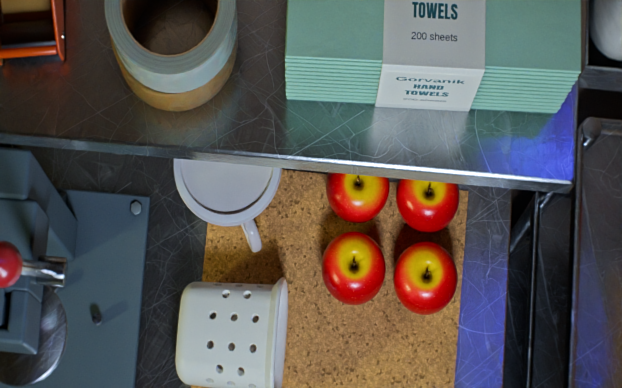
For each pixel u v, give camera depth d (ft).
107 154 5.896
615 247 5.948
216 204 5.541
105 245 5.790
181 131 4.061
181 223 5.849
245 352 5.491
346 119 4.071
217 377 5.521
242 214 5.520
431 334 5.769
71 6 4.123
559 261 7.082
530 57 3.733
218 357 5.505
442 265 5.599
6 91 4.077
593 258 5.939
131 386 5.692
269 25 4.118
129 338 5.725
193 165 5.569
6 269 3.972
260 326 5.501
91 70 4.090
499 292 5.812
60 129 4.058
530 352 6.930
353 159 4.051
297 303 5.786
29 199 4.747
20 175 4.738
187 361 5.522
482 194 5.882
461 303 5.802
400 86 3.883
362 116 4.073
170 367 5.746
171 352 5.756
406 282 5.598
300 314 5.778
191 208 5.539
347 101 4.072
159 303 5.790
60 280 4.797
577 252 5.870
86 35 4.108
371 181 5.653
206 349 5.514
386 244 5.831
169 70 3.765
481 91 3.924
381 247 5.829
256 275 5.804
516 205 8.303
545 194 6.918
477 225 5.859
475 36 3.738
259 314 5.514
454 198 5.669
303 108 4.076
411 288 5.589
